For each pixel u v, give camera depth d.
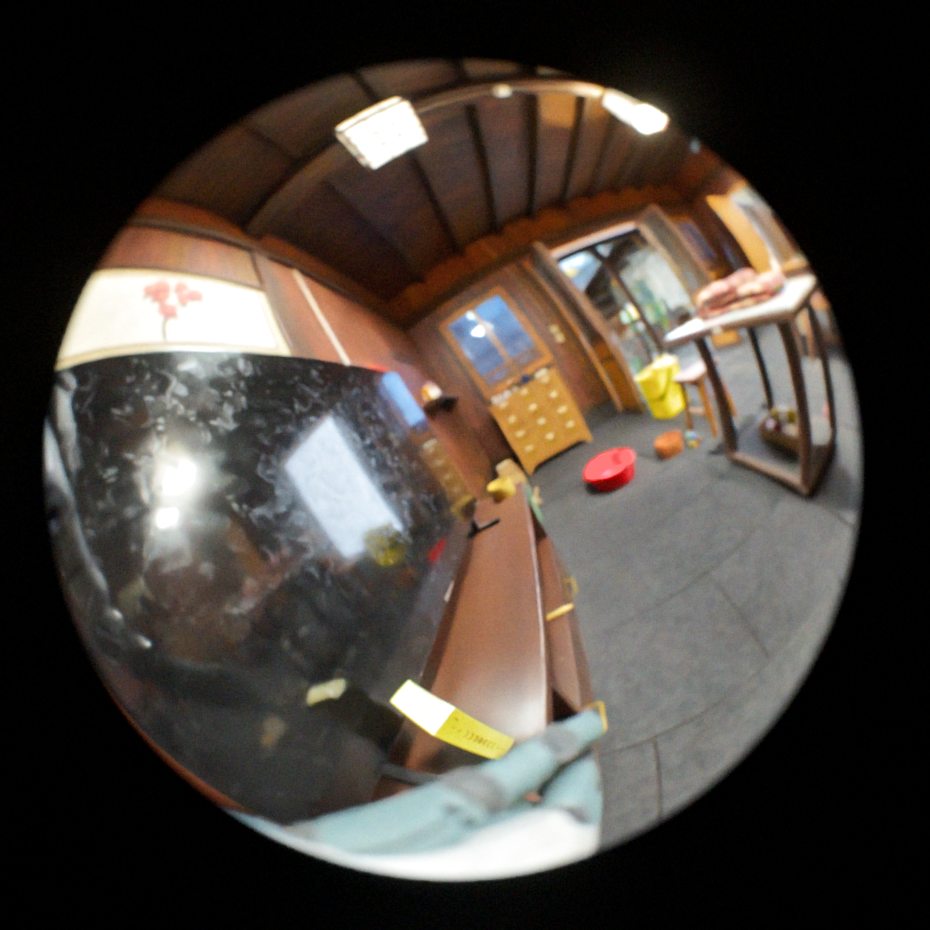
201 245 0.357
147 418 0.108
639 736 0.232
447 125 0.528
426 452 0.696
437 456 0.755
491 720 0.192
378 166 0.635
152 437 0.113
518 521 0.667
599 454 2.025
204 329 0.412
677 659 0.361
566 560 1.151
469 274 2.541
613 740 0.271
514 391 2.552
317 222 1.102
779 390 0.560
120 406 0.073
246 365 0.261
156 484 0.109
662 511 0.935
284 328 0.767
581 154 0.863
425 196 1.350
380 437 0.517
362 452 0.435
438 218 1.735
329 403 0.412
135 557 0.067
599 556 1.014
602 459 1.651
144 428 0.104
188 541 0.124
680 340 0.674
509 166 1.134
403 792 0.106
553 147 0.814
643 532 0.931
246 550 0.177
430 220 1.724
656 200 1.299
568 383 2.702
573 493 1.736
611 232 1.912
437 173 1.089
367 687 0.195
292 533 0.236
